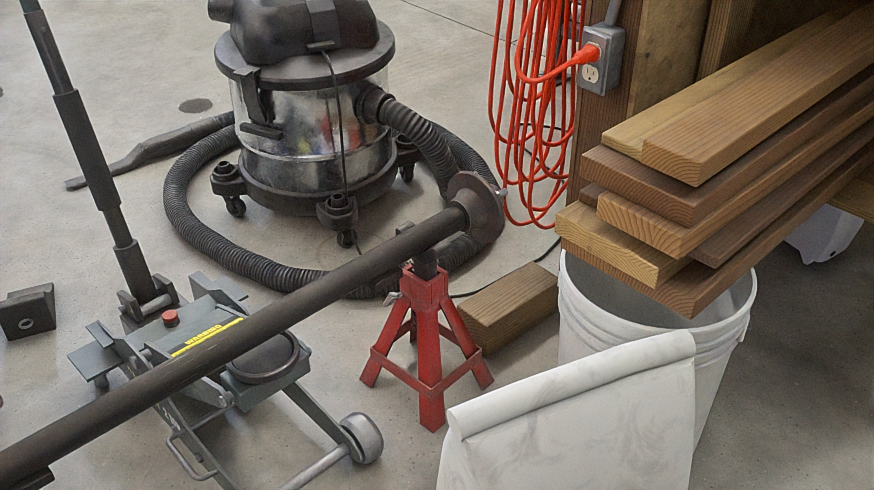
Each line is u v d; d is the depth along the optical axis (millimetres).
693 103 1219
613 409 1015
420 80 2627
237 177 1942
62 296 1774
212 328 1402
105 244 1926
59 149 2287
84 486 1374
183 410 1509
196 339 1375
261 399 1201
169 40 2905
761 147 1150
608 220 1129
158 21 3051
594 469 1015
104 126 2394
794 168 1217
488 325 1561
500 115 1556
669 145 1044
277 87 1670
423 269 1373
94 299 1765
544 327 1684
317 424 1438
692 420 1063
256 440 1451
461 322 1465
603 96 1391
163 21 3051
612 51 1293
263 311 1171
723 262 1152
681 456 1068
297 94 1700
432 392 1434
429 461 1412
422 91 2563
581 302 1204
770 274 1818
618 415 1016
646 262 1095
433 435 1458
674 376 1047
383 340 1493
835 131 1272
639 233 1095
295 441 1449
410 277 1388
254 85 1671
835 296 1756
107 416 1028
